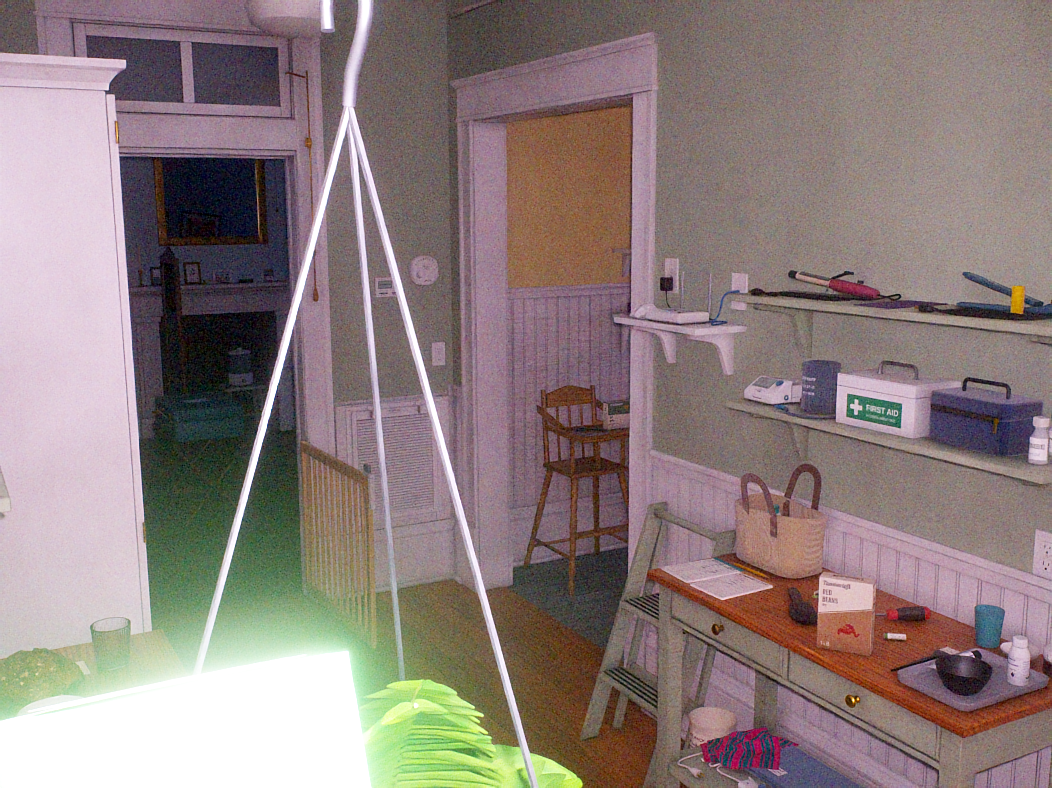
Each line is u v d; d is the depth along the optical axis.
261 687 0.056
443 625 4.766
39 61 2.219
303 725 0.058
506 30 4.472
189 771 0.054
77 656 2.315
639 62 3.641
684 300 3.574
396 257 5.011
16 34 4.137
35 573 2.399
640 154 3.694
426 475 5.230
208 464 7.791
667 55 3.539
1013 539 2.543
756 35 3.161
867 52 2.801
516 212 5.275
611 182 5.510
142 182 8.425
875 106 2.793
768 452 3.275
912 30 2.670
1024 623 2.537
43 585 2.411
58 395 2.367
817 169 2.993
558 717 3.902
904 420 2.553
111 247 2.375
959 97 2.567
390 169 4.934
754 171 3.219
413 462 5.216
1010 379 2.512
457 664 4.358
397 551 5.212
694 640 3.405
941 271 2.657
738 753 3.119
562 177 5.370
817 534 2.960
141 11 4.316
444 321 5.176
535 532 5.454
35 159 2.278
